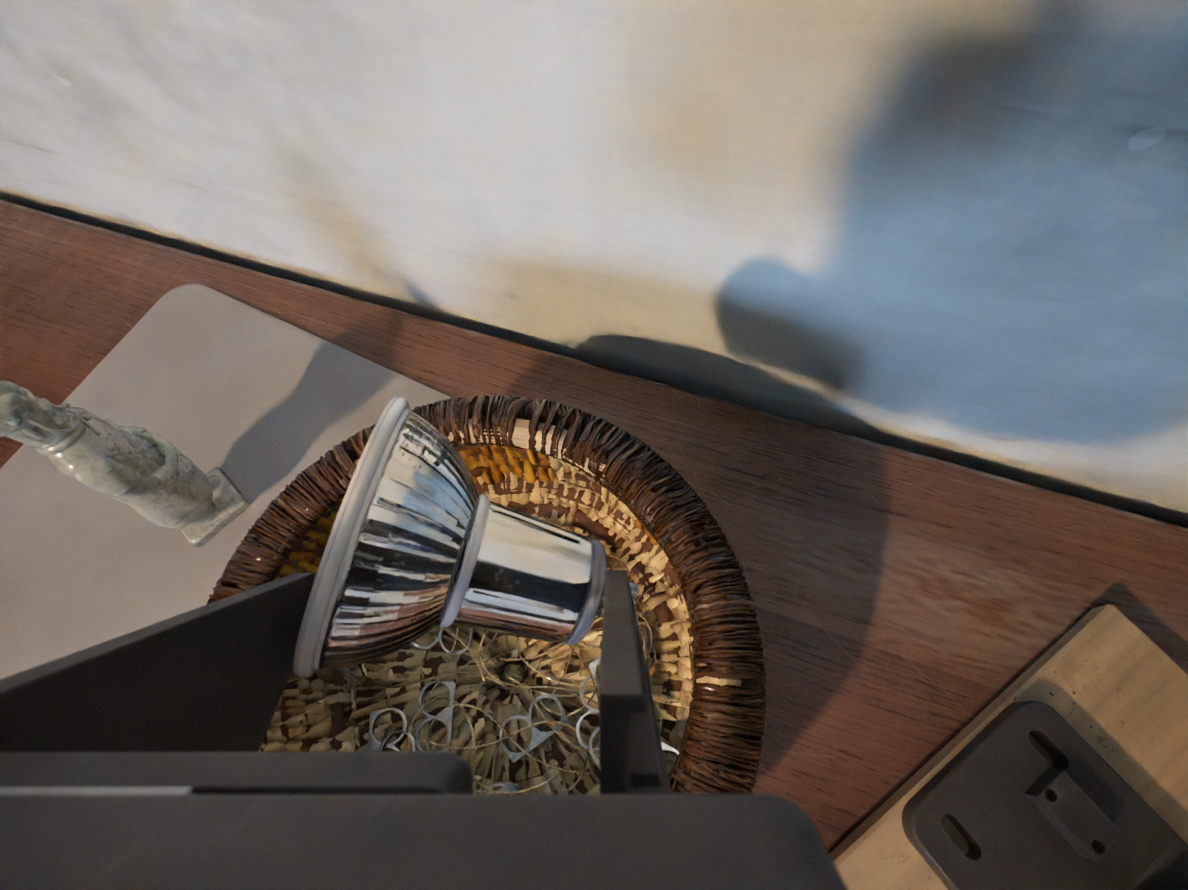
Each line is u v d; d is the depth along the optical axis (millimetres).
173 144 327
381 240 339
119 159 360
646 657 256
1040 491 303
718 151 214
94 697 80
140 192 387
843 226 223
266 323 376
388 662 276
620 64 198
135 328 382
